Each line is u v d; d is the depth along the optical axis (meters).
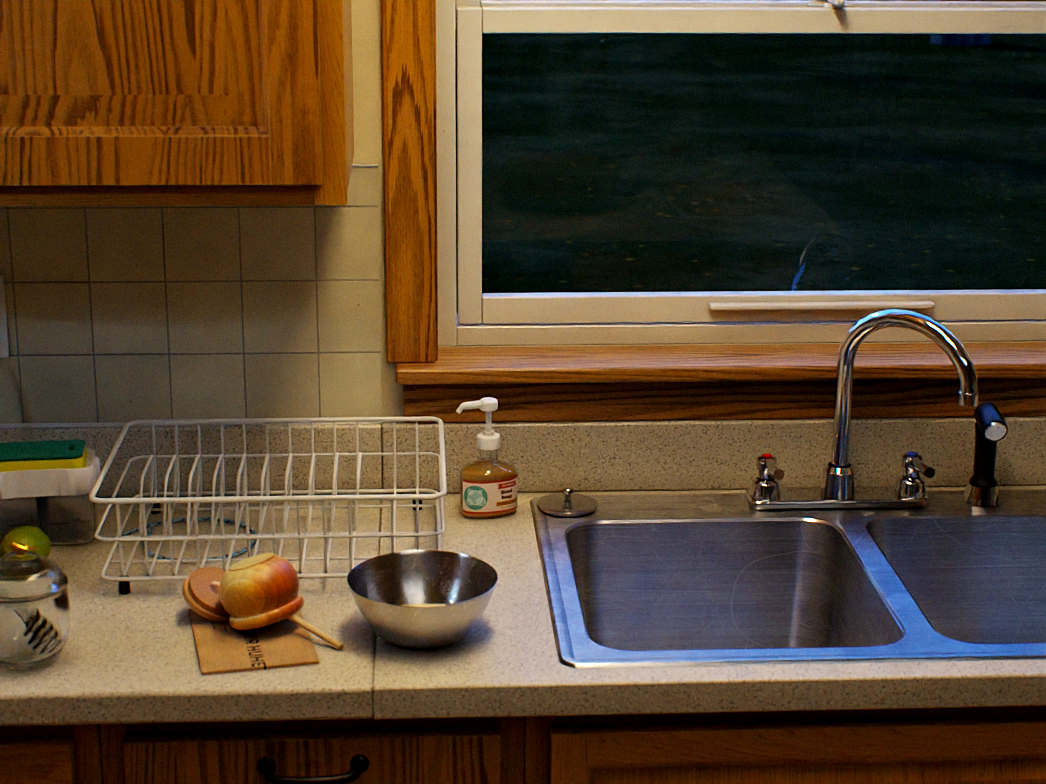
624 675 2.008
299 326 2.503
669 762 2.037
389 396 2.548
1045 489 2.594
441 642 2.055
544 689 1.987
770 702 2.007
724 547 2.482
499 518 2.478
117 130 2.105
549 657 2.051
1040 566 2.516
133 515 2.479
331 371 2.524
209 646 2.063
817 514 2.494
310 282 2.488
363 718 1.986
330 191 2.156
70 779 1.998
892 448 2.591
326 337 2.510
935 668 2.031
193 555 2.340
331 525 2.357
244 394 2.525
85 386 2.509
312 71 2.096
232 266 2.475
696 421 2.566
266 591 2.063
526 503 2.535
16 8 2.059
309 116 2.110
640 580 2.485
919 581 2.510
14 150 2.101
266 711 1.974
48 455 2.337
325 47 2.110
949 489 2.604
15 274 2.461
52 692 1.958
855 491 2.527
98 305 2.479
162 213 2.450
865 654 2.057
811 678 2.004
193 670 2.012
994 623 2.530
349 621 2.143
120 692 1.961
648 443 2.567
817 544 2.480
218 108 2.106
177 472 2.487
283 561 2.095
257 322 2.498
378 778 2.020
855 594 2.345
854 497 2.520
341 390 2.532
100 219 2.447
